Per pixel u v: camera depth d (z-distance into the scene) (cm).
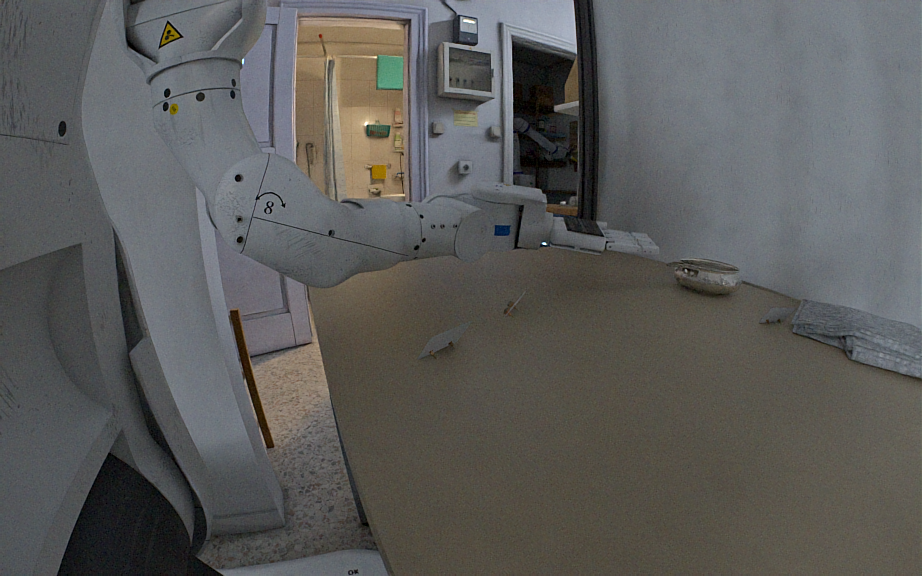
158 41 17.2
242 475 73.0
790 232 47.4
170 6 16.1
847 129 31.9
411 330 38.5
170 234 54.6
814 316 34.1
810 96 36.4
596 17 76.0
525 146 421.2
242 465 72.4
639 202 80.6
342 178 292.3
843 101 30.7
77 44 5.6
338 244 32.5
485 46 203.4
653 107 69.2
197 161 23.0
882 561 5.5
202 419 65.8
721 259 63.6
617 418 22.5
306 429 125.3
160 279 55.7
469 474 18.4
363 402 25.2
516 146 337.1
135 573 7.9
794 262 47.1
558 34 220.5
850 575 6.2
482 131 220.6
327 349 33.8
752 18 41.1
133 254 51.8
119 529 8.8
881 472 10.5
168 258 55.5
